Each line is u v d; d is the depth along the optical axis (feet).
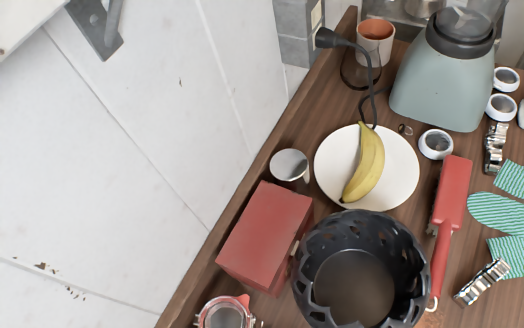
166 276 1.417
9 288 0.752
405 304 1.462
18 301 0.785
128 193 1.042
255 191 1.627
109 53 0.783
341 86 2.296
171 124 1.120
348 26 2.331
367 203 1.764
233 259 1.468
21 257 0.760
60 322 0.939
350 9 2.374
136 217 1.115
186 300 1.491
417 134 2.001
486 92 1.707
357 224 1.590
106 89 0.835
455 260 1.590
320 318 1.506
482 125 1.960
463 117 1.816
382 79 2.273
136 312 1.295
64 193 0.823
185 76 1.098
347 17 2.328
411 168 1.824
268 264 1.432
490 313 1.438
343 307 1.556
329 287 1.615
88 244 0.954
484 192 1.735
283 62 1.715
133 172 1.032
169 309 1.466
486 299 1.472
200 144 1.319
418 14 3.329
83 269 0.965
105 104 0.858
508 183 1.735
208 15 1.088
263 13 1.396
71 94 0.749
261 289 1.538
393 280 1.583
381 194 1.794
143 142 1.028
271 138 1.868
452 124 1.889
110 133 0.897
